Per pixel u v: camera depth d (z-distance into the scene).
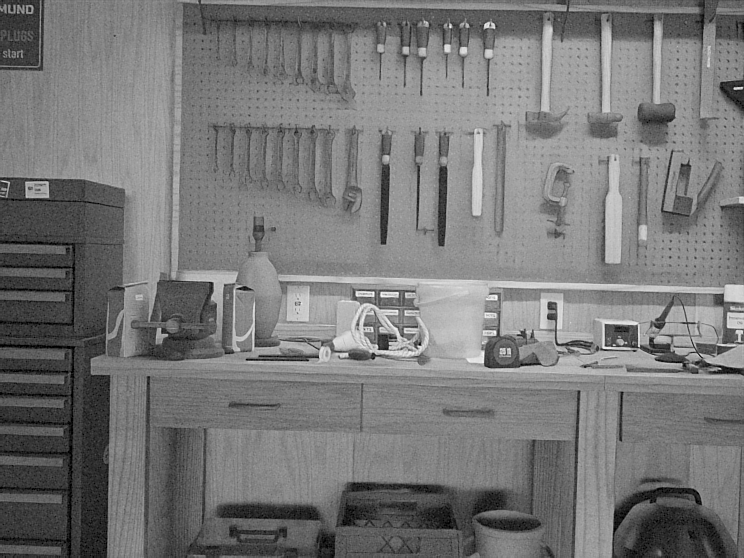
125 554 2.013
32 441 2.168
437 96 2.610
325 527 2.657
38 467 2.169
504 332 2.603
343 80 2.592
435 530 2.140
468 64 2.580
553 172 2.553
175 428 2.661
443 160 2.549
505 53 2.576
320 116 2.597
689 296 2.605
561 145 2.579
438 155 2.591
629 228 2.581
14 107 2.647
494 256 2.594
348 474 2.650
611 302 2.612
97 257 2.308
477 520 2.228
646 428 1.970
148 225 2.645
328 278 2.604
